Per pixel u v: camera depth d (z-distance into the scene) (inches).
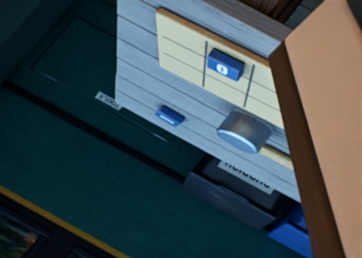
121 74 68.12
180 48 53.77
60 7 138.65
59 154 137.18
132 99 73.43
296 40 2.21
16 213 134.24
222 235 135.51
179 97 65.68
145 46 58.75
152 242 134.43
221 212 136.49
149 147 138.53
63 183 135.96
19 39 130.94
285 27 46.82
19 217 134.10
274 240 135.87
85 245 133.57
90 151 137.67
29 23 130.10
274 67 2.21
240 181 120.38
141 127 142.28
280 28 46.78
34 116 138.58
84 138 138.18
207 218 136.07
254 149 59.91
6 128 137.72
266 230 135.96
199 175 119.74
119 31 58.68
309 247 124.03
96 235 134.11
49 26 140.21
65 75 140.69
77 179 136.29
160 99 68.93
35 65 140.79
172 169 137.82
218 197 124.85
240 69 50.17
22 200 134.78
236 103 58.03
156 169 137.35
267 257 135.07
